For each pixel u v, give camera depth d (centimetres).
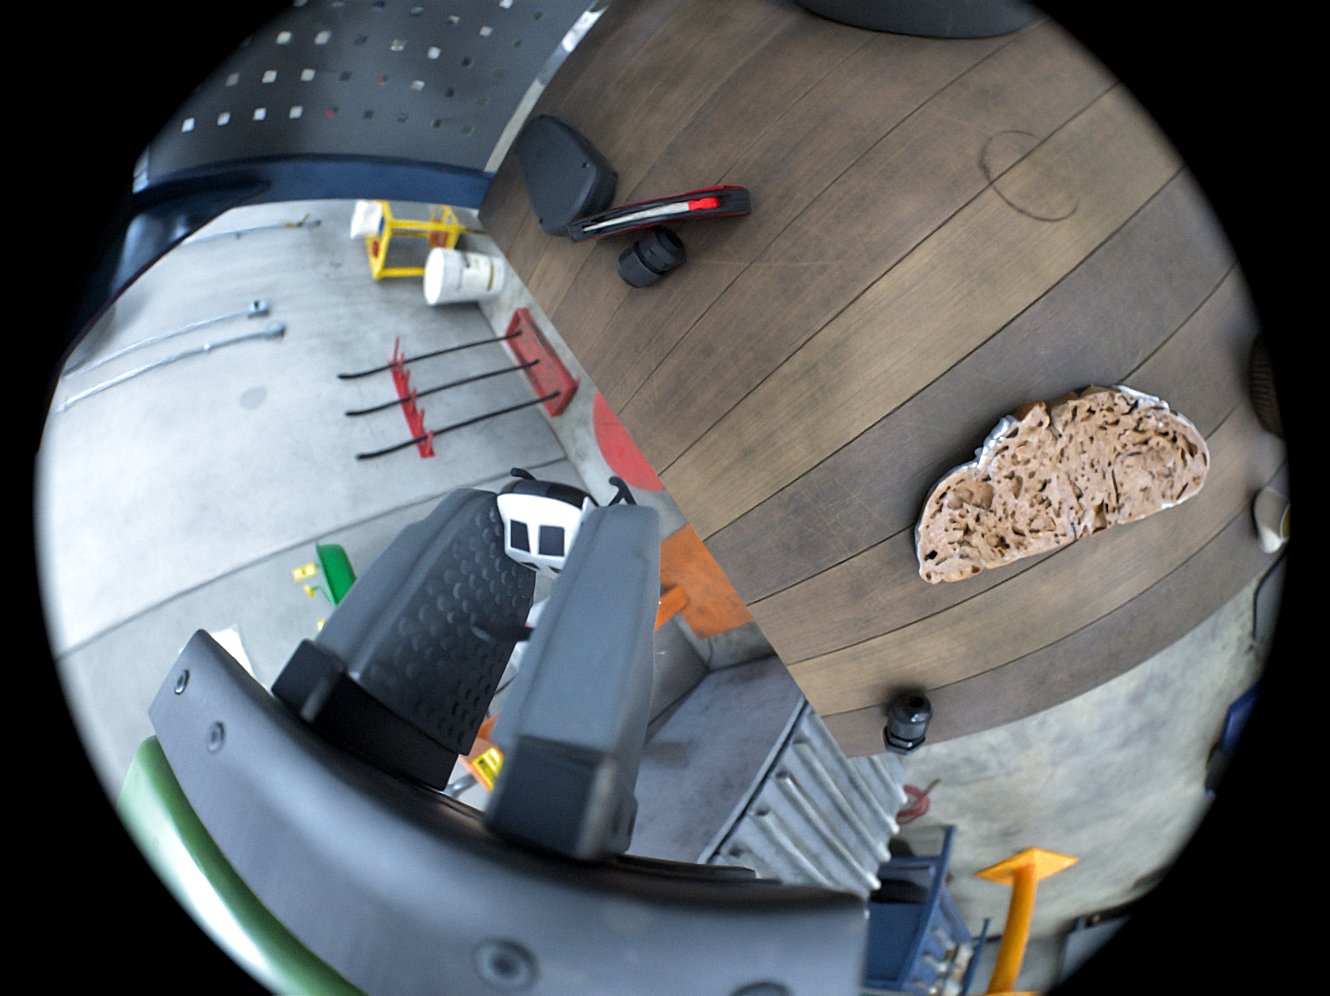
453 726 5.3
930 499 14.0
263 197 11.3
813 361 17.2
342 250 132.7
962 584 15.2
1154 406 5.7
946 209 10.1
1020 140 5.6
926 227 11.2
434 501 117.4
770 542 22.1
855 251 13.8
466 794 75.3
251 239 87.6
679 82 14.0
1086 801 46.0
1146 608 7.4
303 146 11.2
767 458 20.6
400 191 22.0
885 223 12.3
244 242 83.8
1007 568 13.4
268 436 81.3
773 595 23.0
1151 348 5.3
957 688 16.2
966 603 15.2
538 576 129.4
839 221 13.6
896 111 8.8
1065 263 7.3
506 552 6.9
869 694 20.3
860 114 10.0
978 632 14.9
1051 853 51.5
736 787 66.0
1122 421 7.2
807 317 16.6
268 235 97.0
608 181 18.7
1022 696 13.3
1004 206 8.2
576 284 25.1
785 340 17.7
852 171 11.9
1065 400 9.1
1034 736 67.4
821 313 16.1
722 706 111.2
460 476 128.7
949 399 13.5
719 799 64.7
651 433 25.2
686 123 15.4
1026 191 7.0
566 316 26.7
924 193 10.4
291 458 85.8
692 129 15.4
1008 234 8.7
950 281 11.6
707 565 133.2
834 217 13.6
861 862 59.6
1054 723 62.2
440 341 152.4
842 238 13.9
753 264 17.2
